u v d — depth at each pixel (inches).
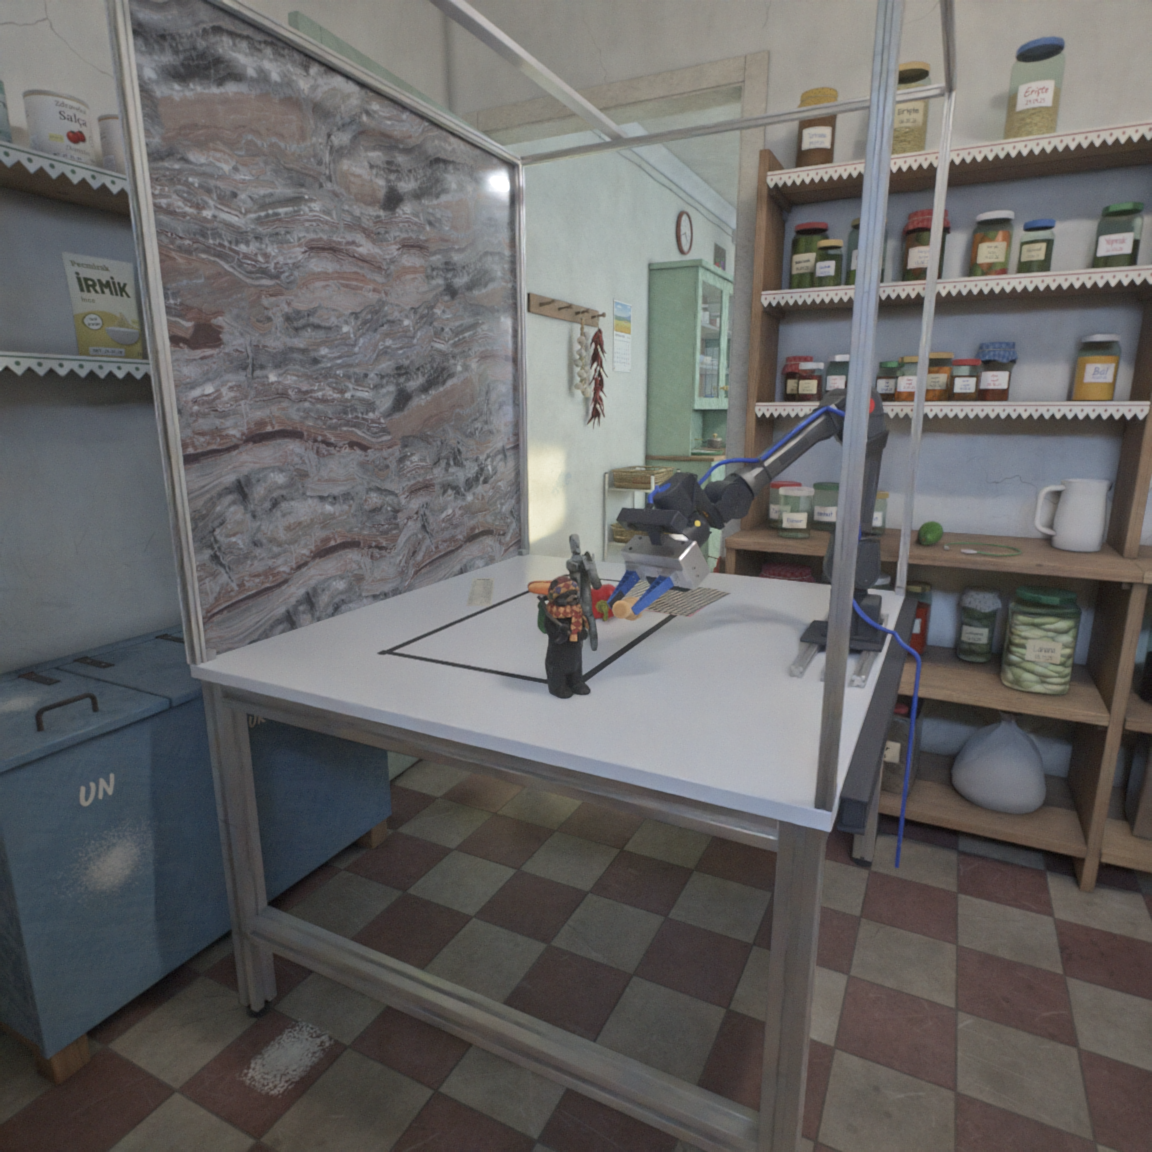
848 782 34.54
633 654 52.10
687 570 44.09
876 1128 47.53
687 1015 56.37
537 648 53.39
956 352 79.73
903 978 60.03
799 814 32.36
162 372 45.51
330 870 74.04
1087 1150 46.15
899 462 84.43
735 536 80.33
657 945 63.70
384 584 66.66
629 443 167.85
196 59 46.19
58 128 52.74
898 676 48.22
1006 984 59.43
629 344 161.85
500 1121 48.01
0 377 57.05
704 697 44.37
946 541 77.53
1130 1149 46.20
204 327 48.52
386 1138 46.86
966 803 77.53
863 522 50.73
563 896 70.08
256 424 52.86
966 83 74.63
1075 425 76.30
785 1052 36.04
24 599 60.13
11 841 45.90
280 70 51.63
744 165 85.17
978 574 83.11
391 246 63.07
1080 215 72.69
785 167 83.56
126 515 66.88
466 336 73.68
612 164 146.11
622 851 77.21
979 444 80.50
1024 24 71.67
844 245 82.48
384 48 89.06
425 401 69.12
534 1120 48.05
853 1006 57.24
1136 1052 53.16
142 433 67.43
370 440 63.21
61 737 47.61
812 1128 47.53
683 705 43.17
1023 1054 53.01
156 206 44.91
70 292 57.26
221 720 50.37
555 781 38.64
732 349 90.15
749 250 86.78
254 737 61.76
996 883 72.07
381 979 48.24
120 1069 51.74
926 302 63.49
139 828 53.41
